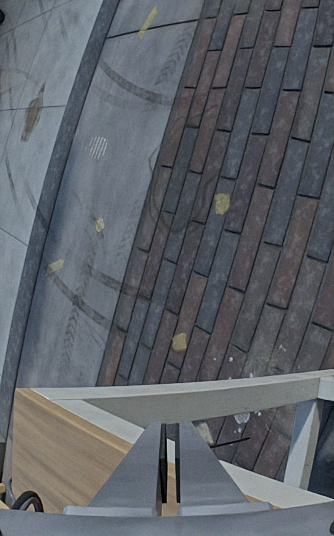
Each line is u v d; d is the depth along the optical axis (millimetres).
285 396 659
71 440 337
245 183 1074
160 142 1325
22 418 402
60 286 1648
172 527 106
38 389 429
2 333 2008
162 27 1396
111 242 1443
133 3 1557
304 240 940
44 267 1758
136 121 1427
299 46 985
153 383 1228
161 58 1375
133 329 1316
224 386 571
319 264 908
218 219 1127
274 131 1024
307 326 915
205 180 1173
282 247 984
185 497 141
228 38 1164
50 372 1642
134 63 1484
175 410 509
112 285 1413
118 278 1394
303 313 923
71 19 1950
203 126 1201
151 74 1403
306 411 735
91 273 1506
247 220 1058
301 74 977
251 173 1064
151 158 1346
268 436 946
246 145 1088
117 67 1562
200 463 164
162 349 1218
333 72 911
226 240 1100
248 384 601
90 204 1562
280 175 1006
